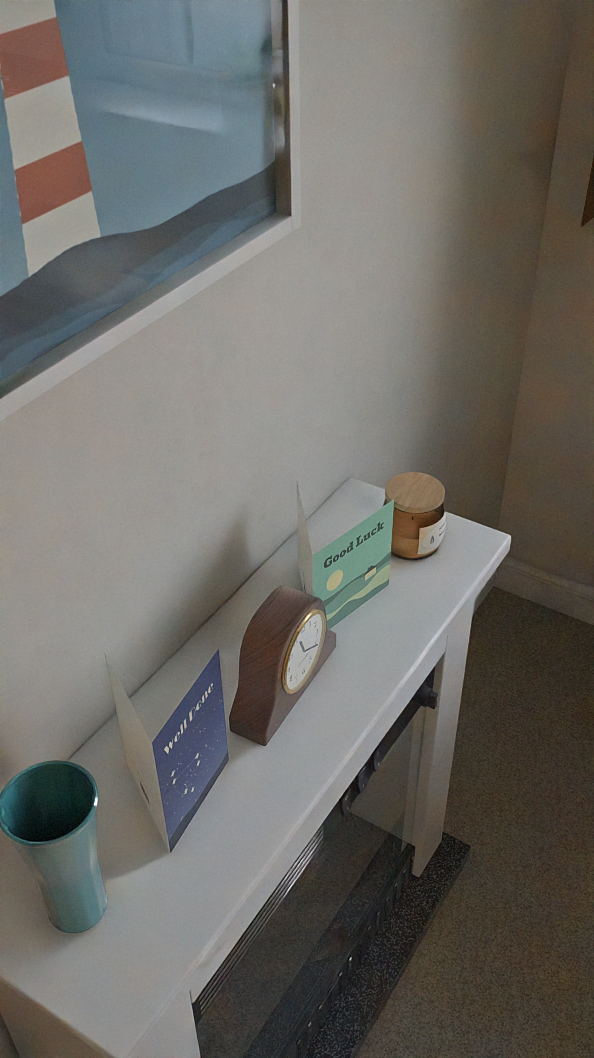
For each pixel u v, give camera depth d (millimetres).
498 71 1444
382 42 1143
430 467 1776
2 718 970
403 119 1249
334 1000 1594
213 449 1132
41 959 918
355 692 1159
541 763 2005
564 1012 1627
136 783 1065
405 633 1230
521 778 1978
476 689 2155
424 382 1612
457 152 1419
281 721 1108
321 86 1067
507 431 2111
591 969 1681
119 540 1036
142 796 1052
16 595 925
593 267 1841
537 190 1758
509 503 2255
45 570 949
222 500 1189
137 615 1115
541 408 2070
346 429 1419
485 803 1934
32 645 971
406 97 1236
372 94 1164
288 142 1000
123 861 994
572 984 1662
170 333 989
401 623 1244
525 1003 1639
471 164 1475
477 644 2257
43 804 897
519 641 2262
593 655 2227
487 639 2268
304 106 1053
